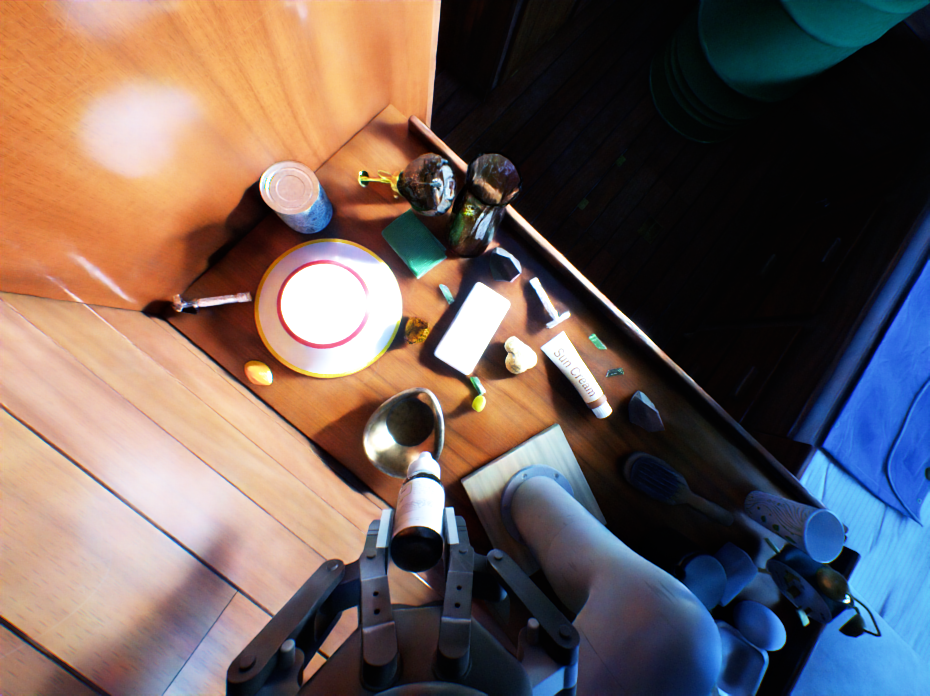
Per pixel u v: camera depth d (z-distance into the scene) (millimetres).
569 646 136
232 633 217
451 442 560
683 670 256
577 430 599
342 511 428
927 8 1380
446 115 1528
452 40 1400
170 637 191
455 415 564
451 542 192
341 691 116
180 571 225
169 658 183
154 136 320
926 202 1079
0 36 207
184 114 328
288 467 422
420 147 592
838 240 1200
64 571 181
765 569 626
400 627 140
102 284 390
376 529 205
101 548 203
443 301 577
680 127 1705
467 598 149
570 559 365
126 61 264
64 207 302
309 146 505
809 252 1305
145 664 174
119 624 180
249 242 531
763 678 622
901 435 917
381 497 535
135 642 179
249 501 324
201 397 409
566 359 591
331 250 531
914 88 1559
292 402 523
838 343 981
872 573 878
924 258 1006
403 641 135
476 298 570
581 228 1599
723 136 1723
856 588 866
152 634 187
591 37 1696
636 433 618
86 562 192
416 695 93
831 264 1180
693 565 517
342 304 502
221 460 343
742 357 1200
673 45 1578
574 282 603
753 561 638
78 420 262
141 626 186
